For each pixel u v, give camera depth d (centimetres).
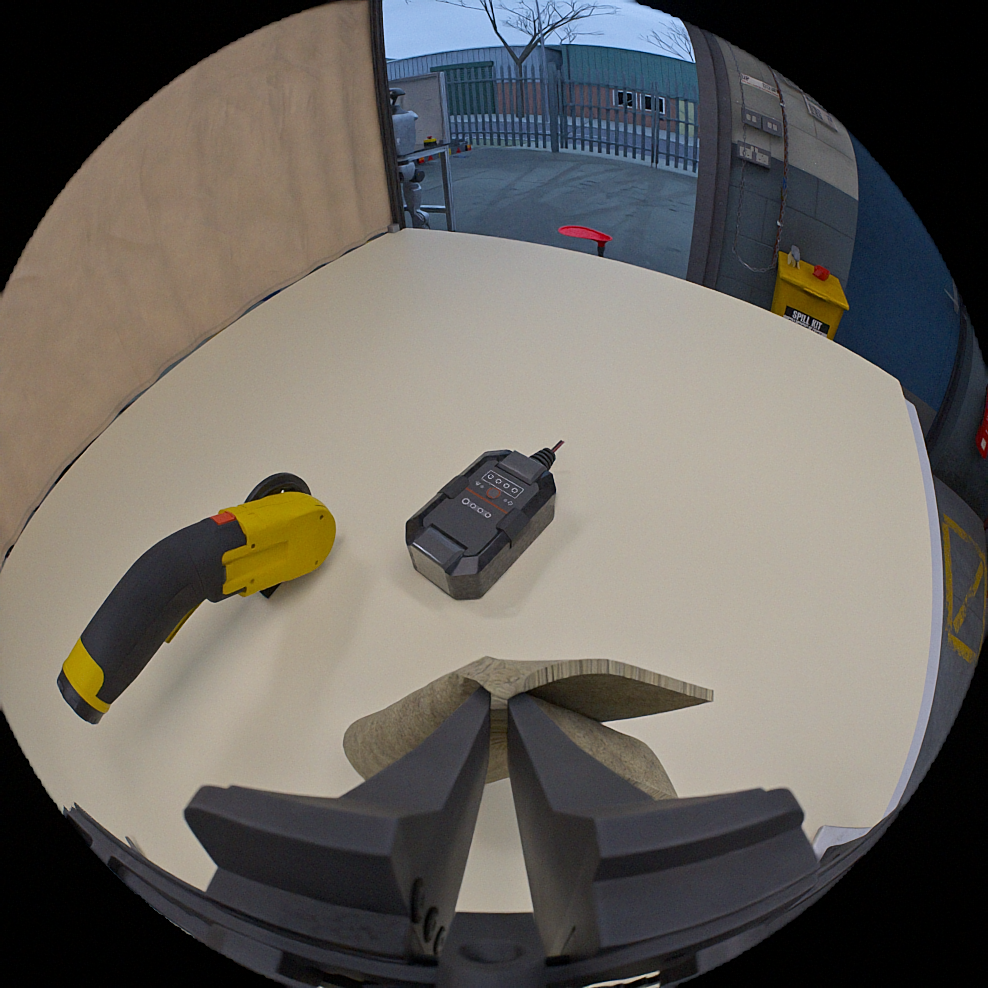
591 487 40.0
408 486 41.2
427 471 42.2
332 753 26.9
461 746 8.1
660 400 47.0
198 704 28.6
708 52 78.7
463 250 76.8
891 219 96.4
